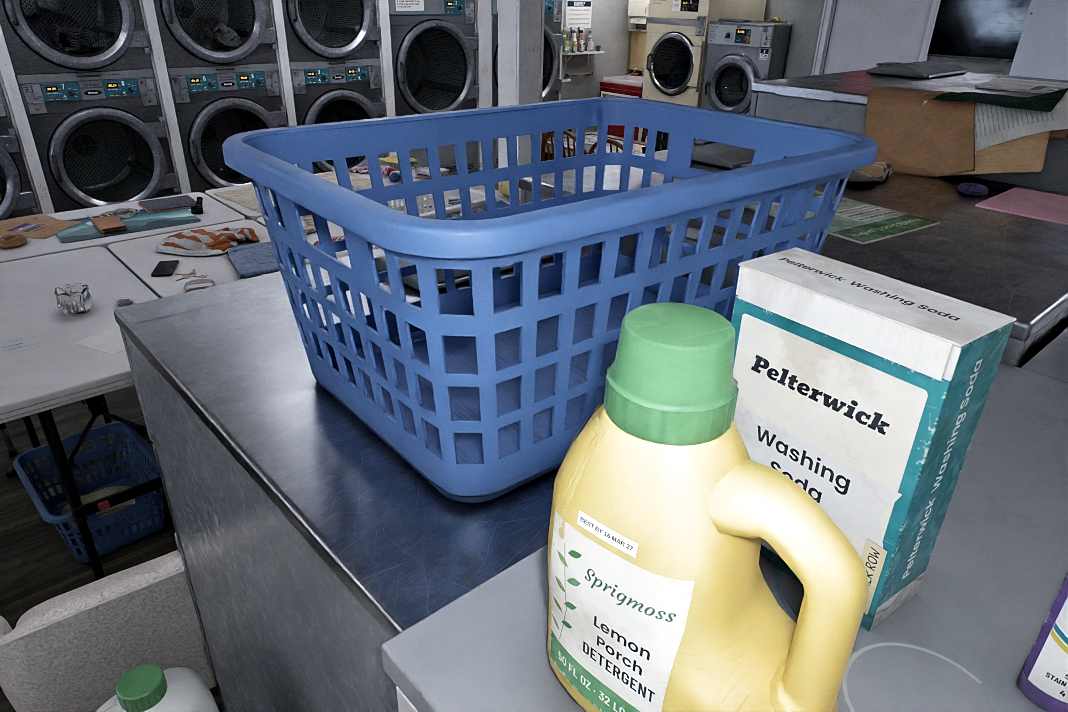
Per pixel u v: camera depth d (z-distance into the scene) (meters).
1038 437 0.696
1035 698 0.431
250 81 5.859
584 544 0.363
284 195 0.594
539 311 0.549
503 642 0.465
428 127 0.867
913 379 0.409
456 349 0.897
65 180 5.218
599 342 0.619
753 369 0.503
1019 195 1.330
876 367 0.425
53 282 2.564
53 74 4.986
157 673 0.730
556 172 1.007
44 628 1.270
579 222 0.505
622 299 1.053
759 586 0.381
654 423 0.327
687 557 0.332
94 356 2.068
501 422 0.588
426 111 6.994
